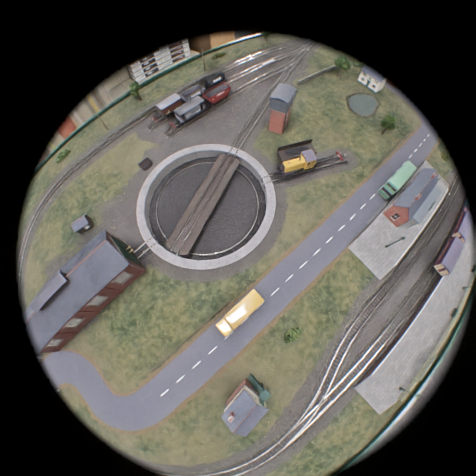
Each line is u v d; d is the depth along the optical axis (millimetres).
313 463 349
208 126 550
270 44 671
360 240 452
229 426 304
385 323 417
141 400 383
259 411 312
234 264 452
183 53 1554
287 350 408
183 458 354
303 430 367
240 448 361
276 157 520
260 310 427
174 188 531
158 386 391
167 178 539
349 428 367
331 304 429
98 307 411
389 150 530
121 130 555
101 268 357
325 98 579
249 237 496
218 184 500
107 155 533
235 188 529
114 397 383
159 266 453
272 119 505
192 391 389
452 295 413
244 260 454
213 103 550
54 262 457
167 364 403
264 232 469
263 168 511
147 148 534
